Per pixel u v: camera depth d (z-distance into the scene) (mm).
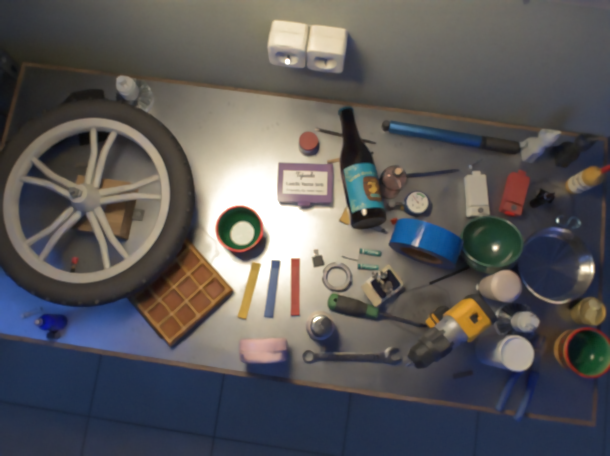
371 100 1036
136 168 1025
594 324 924
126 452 1780
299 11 771
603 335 890
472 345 955
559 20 699
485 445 1770
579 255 965
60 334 966
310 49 794
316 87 1015
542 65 816
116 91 1055
